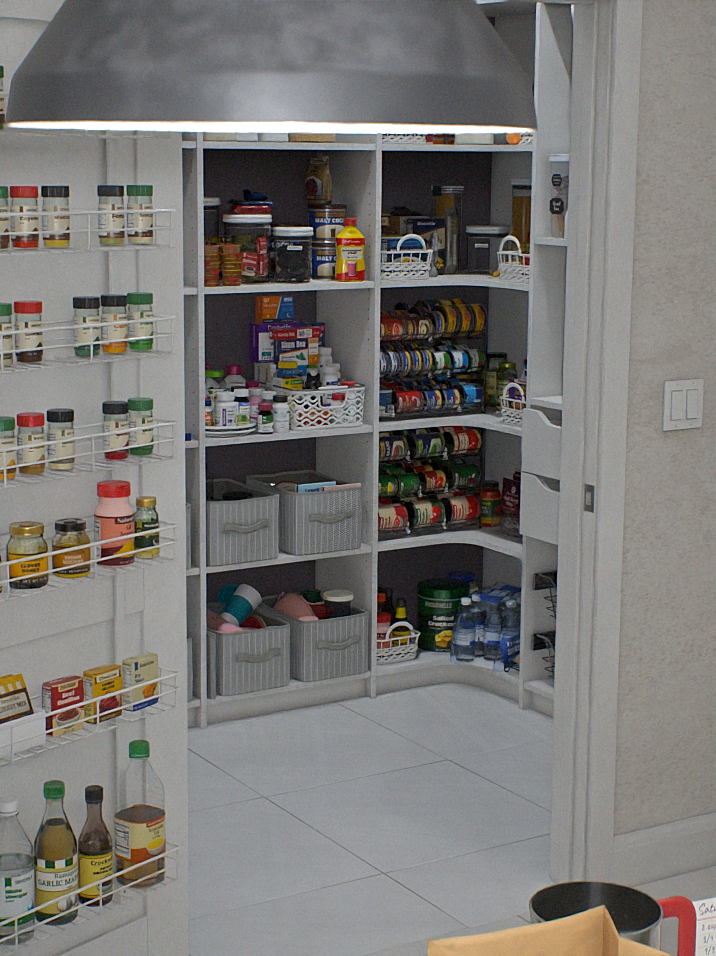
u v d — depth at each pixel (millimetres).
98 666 3306
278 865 4365
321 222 5481
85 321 3070
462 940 1285
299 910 4107
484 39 821
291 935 3975
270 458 5789
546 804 4791
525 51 5858
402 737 5332
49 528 3159
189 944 3927
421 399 5694
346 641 5596
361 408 5538
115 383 3232
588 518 4050
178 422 3386
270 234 5514
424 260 5607
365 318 5543
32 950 3259
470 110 791
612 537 4053
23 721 3019
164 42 767
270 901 4155
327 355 5671
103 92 772
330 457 5798
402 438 5694
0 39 2962
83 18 802
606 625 4084
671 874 4316
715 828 4371
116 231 3095
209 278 5195
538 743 5290
